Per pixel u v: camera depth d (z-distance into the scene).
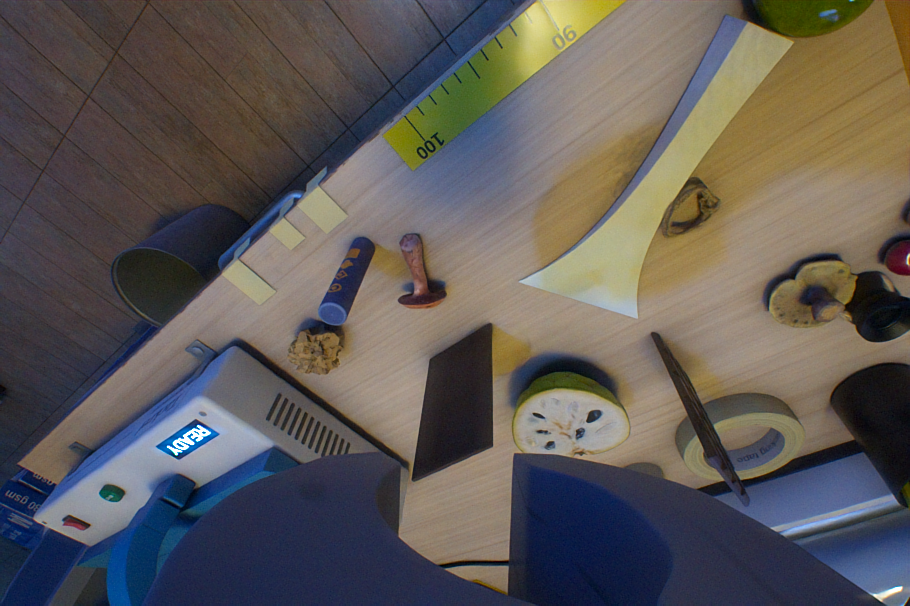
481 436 0.281
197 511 0.408
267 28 1.036
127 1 1.020
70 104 1.173
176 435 0.369
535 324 0.366
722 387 0.395
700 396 0.403
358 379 0.421
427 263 0.338
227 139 1.203
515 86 0.259
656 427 0.433
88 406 0.481
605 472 0.083
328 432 0.424
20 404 2.021
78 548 0.657
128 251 1.093
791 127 0.262
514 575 0.105
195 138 1.207
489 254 0.330
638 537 0.059
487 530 0.580
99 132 1.215
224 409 0.351
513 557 0.108
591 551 0.072
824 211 0.291
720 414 0.391
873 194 0.281
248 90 1.123
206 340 0.405
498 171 0.292
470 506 0.546
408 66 1.065
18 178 1.317
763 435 0.430
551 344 0.378
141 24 1.047
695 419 0.288
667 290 0.337
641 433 0.440
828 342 0.356
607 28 0.239
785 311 0.324
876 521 0.412
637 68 0.249
